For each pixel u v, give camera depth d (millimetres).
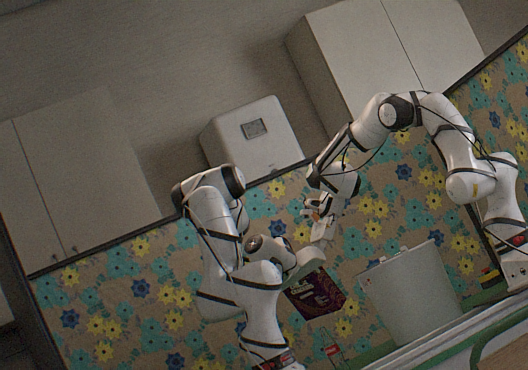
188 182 2752
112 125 4098
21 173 3849
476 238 4256
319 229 3371
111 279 3555
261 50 4889
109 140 4071
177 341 3585
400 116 3065
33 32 4391
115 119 4113
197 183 2727
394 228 4115
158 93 4579
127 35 4601
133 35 4615
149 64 4605
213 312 2567
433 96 3076
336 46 4703
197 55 4730
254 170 4334
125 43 4584
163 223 3695
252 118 4411
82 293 3489
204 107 4660
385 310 3410
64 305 3444
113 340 3481
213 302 2561
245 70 4816
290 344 3768
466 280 4172
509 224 2959
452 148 3011
